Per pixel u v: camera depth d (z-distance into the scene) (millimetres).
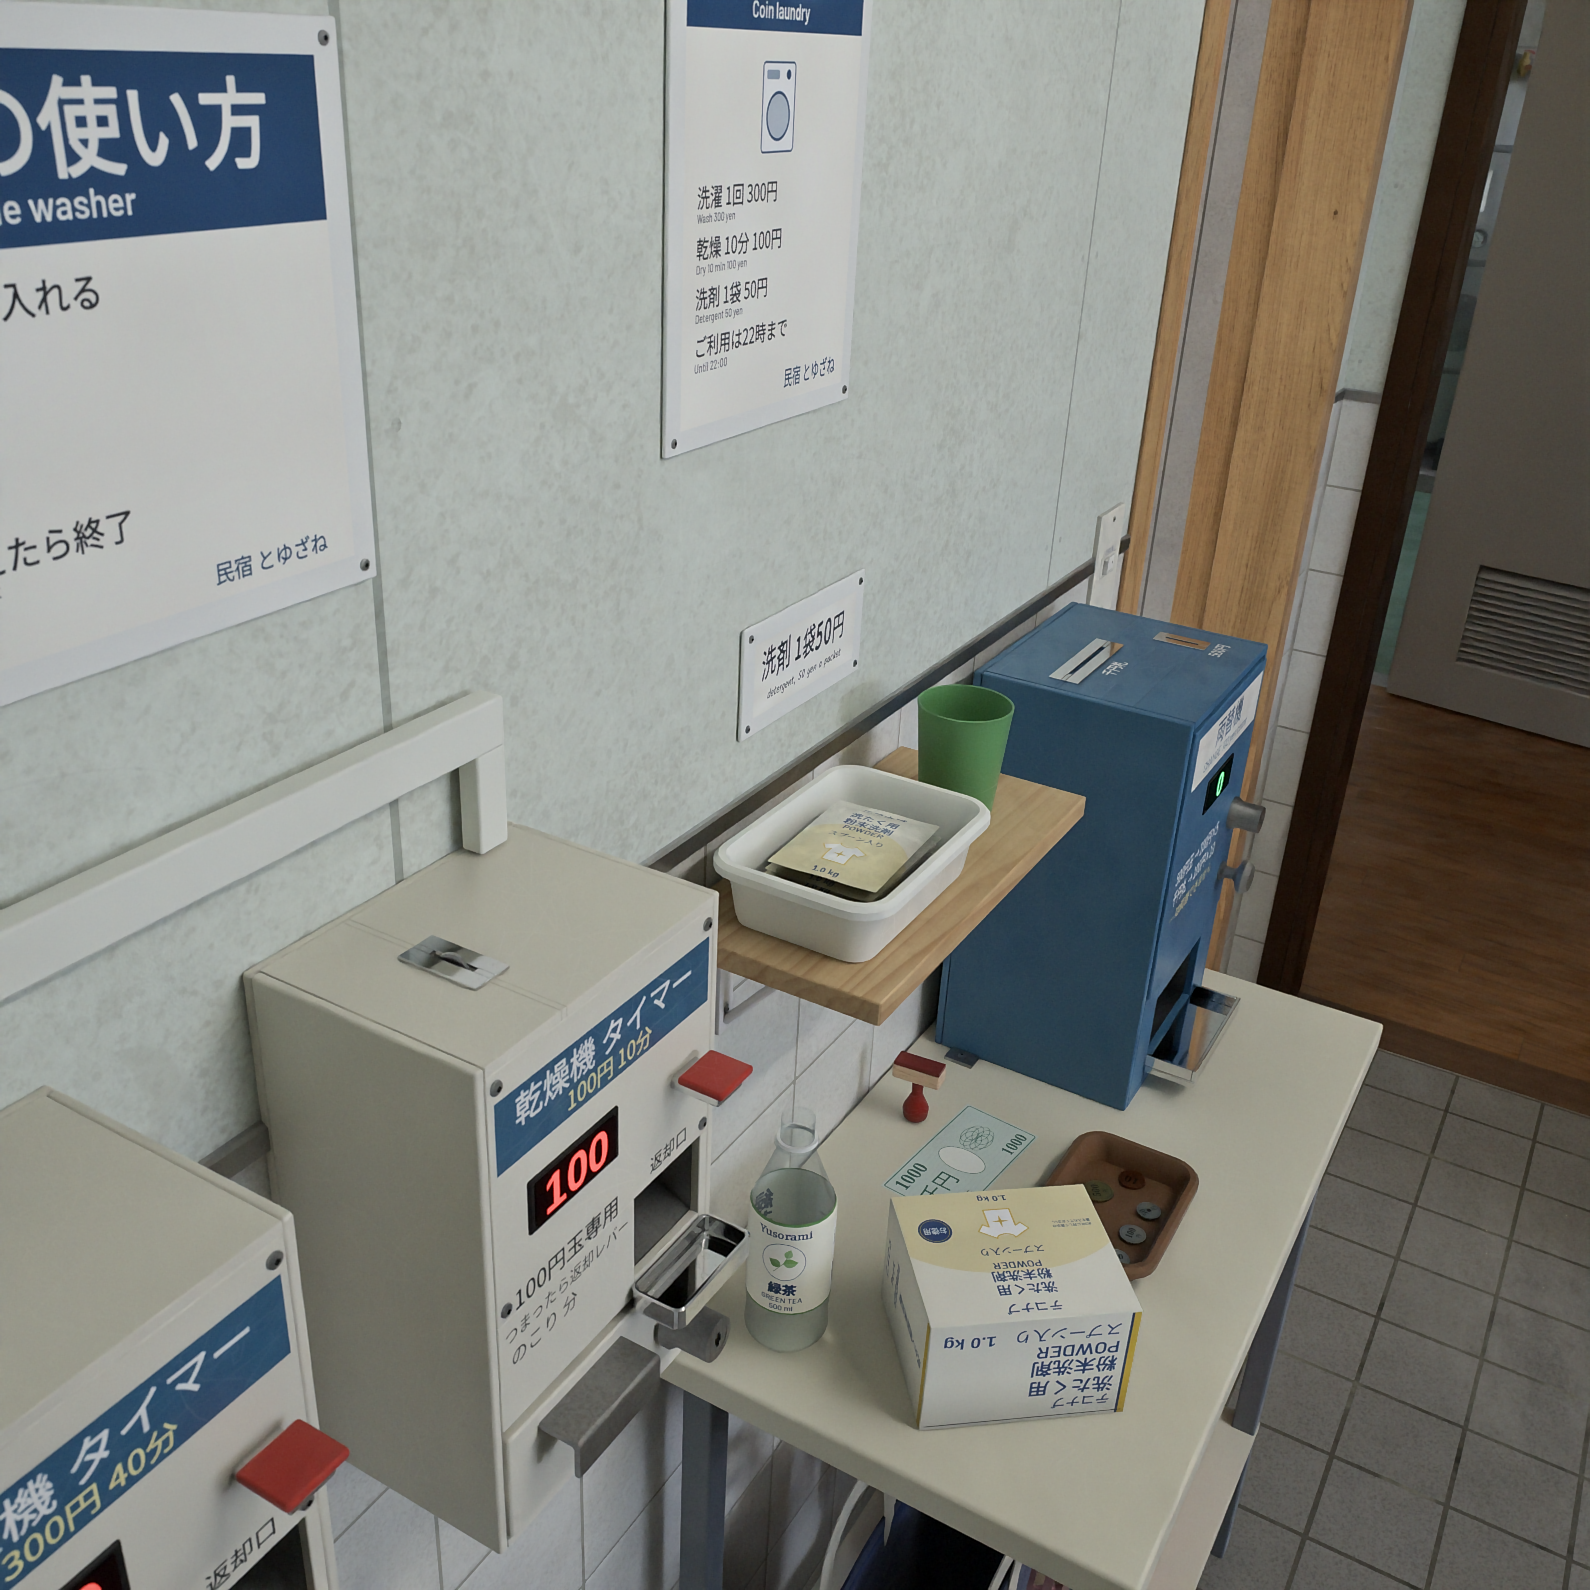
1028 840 1169
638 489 884
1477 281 6608
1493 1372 2252
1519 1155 2706
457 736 767
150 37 545
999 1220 1170
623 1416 798
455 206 700
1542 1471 2096
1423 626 4523
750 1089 1238
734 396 938
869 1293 1234
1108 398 1553
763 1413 1134
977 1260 1130
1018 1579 1408
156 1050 678
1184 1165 1353
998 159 1183
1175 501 2787
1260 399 2499
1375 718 4483
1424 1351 2282
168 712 635
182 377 593
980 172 1162
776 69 885
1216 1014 1567
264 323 620
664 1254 850
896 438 1157
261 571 652
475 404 746
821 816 1096
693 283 870
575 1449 766
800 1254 1119
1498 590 4378
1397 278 2471
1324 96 2294
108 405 568
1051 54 1217
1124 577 1749
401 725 761
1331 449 2616
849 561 1143
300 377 643
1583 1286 2421
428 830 800
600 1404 787
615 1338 825
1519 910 3497
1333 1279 2407
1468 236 2457
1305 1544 1975
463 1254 701
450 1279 714
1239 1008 1630
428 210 687
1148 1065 1480
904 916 1029
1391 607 5409
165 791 644
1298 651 2774
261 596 656
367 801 722
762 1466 1500
